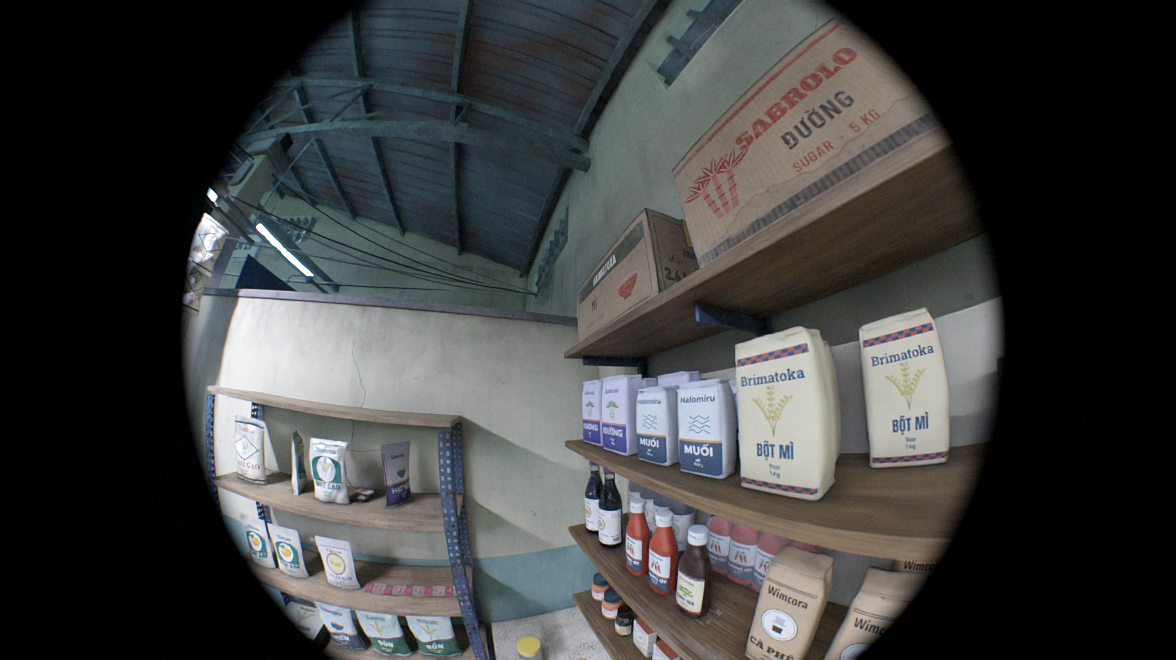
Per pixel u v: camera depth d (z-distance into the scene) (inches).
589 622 16.75
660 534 13.99
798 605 4.53
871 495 4.46
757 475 8.50
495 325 38.56
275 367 19.25
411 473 27.19
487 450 33.26
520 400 37.49
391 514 18.65
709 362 22.07
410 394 30.14
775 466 7.77
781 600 5.30
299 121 37.70
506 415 35.93
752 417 9.30
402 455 24.87
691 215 12.22
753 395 9.43
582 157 59.28
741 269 9.32
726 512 7.82
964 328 3.67
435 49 33.41
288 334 21.40
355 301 28.12
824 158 5.19
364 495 19.64
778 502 6.85
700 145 11.17
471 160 77.58
